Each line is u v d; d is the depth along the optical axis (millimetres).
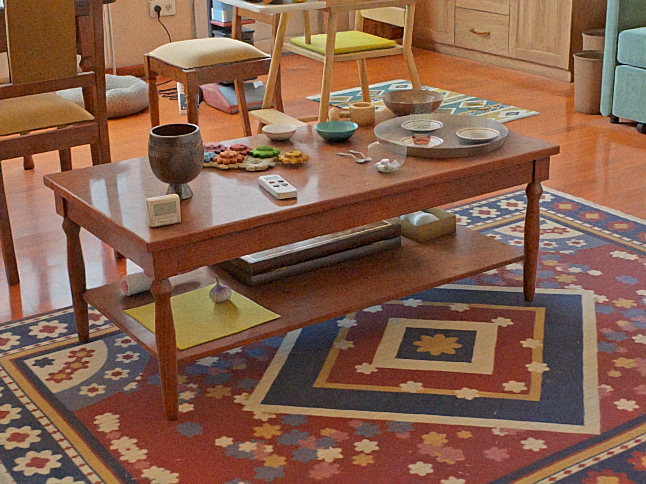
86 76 3233
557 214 3717
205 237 2337
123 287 2781
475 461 2280
